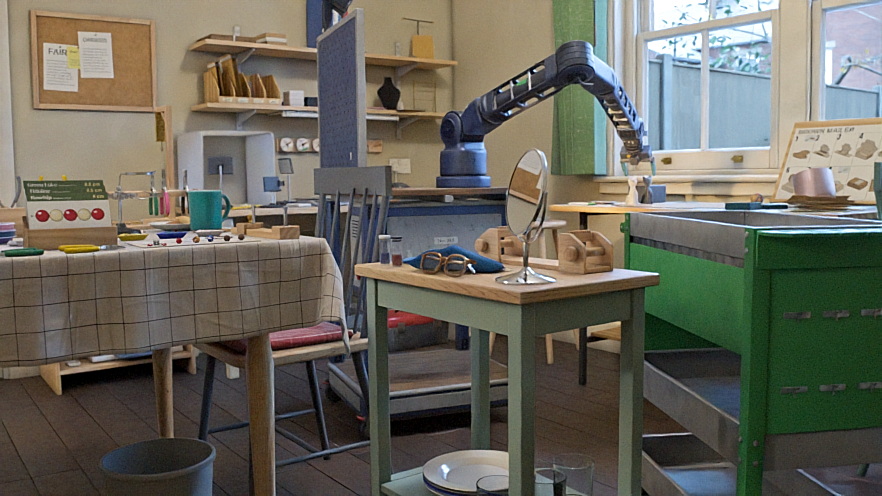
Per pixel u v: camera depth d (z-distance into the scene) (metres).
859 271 1.444
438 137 4.817
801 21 3.092
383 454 1.637
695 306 1.674
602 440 2.602
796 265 1.417
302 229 4.237
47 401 3.121
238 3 4.013
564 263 1.444
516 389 1.260
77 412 2.971
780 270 1.427
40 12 3.447
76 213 1.495
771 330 1.436
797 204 2.431
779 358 1.443
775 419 1.453
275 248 1.587
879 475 2.228
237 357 1.882
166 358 2.288
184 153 3.765
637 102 3.816
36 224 1.447
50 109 3.523
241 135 4.006
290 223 4.193
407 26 4.630
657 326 2.133
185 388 3.320
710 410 1.609
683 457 2.179
